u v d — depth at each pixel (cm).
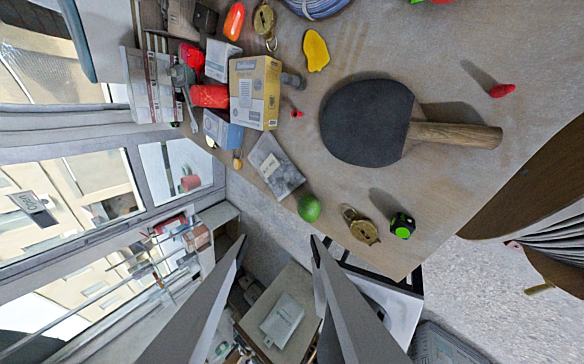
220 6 37.4
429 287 98.8
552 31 13.1
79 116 80.7
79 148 87.3
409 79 21.7
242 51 37.7
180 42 52.8
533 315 68.6
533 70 14.3
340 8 23.0
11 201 72.7
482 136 16.8
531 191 32.5
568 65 13.1
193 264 191.9
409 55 20.7
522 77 14.9
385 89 22.8
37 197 79.6
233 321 206.7
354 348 5.3
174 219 164.3
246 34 35.6
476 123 18.6
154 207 148.5
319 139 33.4
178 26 40.0
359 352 5.1
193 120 59.9
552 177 29.4
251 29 34.4
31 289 91.5
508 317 74.9
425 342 95.9
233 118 39.4
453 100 19.4
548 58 13.6
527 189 33.6
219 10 38.0
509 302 73.1
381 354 5.0
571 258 34.4
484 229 41.2
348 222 35.3
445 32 17.6
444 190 23.1
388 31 21.1
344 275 9.1
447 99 19.8
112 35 48.9
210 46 37.2
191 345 5.2
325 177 35.3
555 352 68.3
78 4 40.2
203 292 7.7
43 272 93.0
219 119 42.2
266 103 33.1
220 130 43.5
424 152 23.4
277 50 32.5
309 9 23.1
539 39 13.5
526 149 16.3
